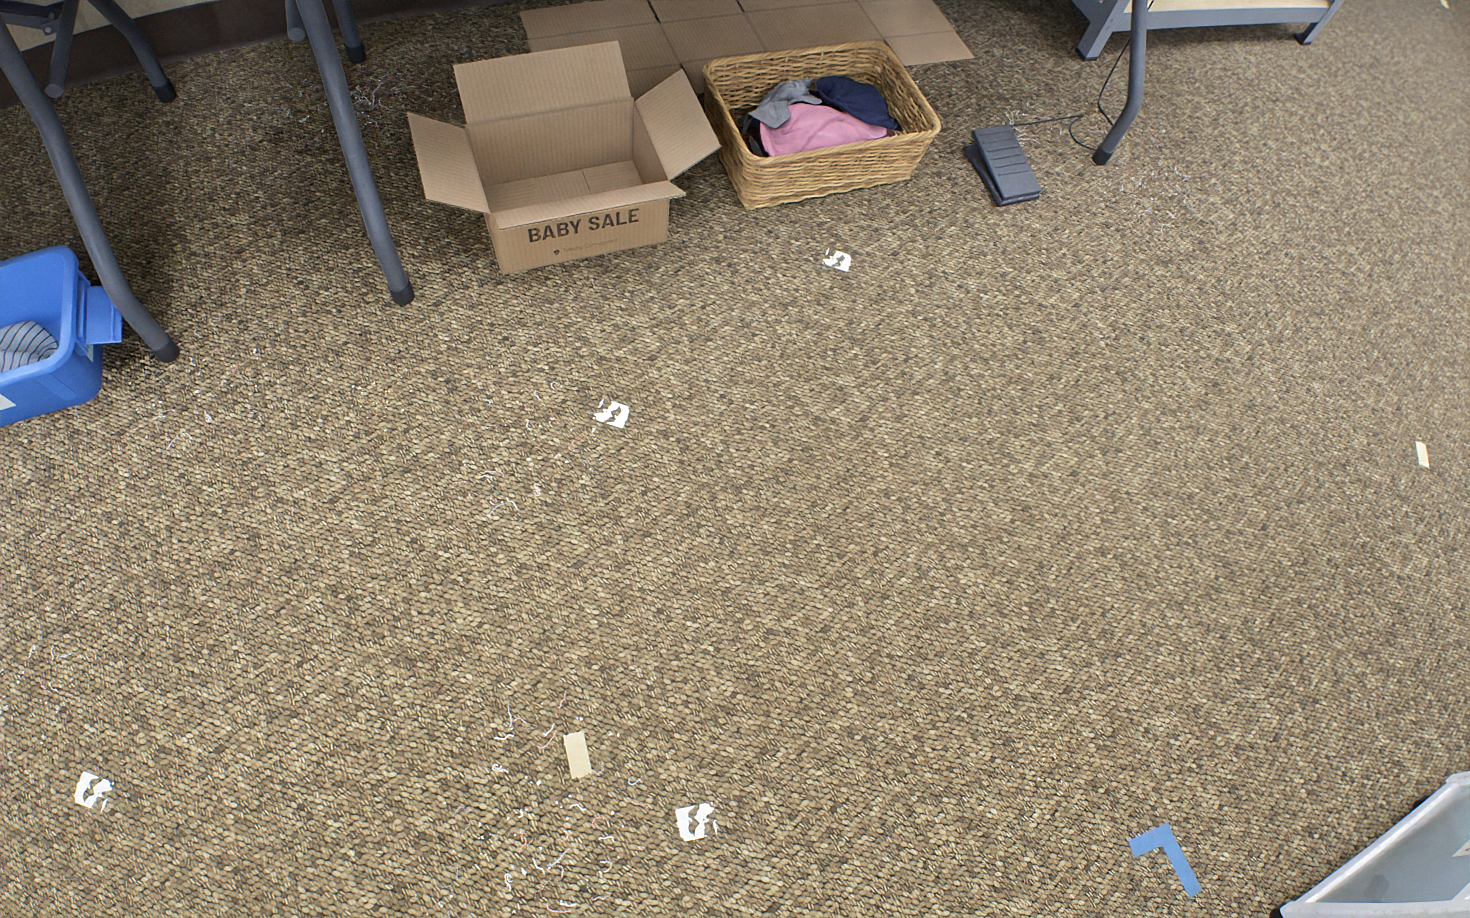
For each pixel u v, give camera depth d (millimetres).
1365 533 1201
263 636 907
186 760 831
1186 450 1221
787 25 1553
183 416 1014
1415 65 1957
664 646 973
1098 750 987
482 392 1095
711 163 1353
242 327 1087
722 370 1166
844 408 1166
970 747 968
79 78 1247
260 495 983
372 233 1008
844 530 1077
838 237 1317
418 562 976
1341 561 1170
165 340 1018
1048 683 1019
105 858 768
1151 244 1422
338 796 843
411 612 947
